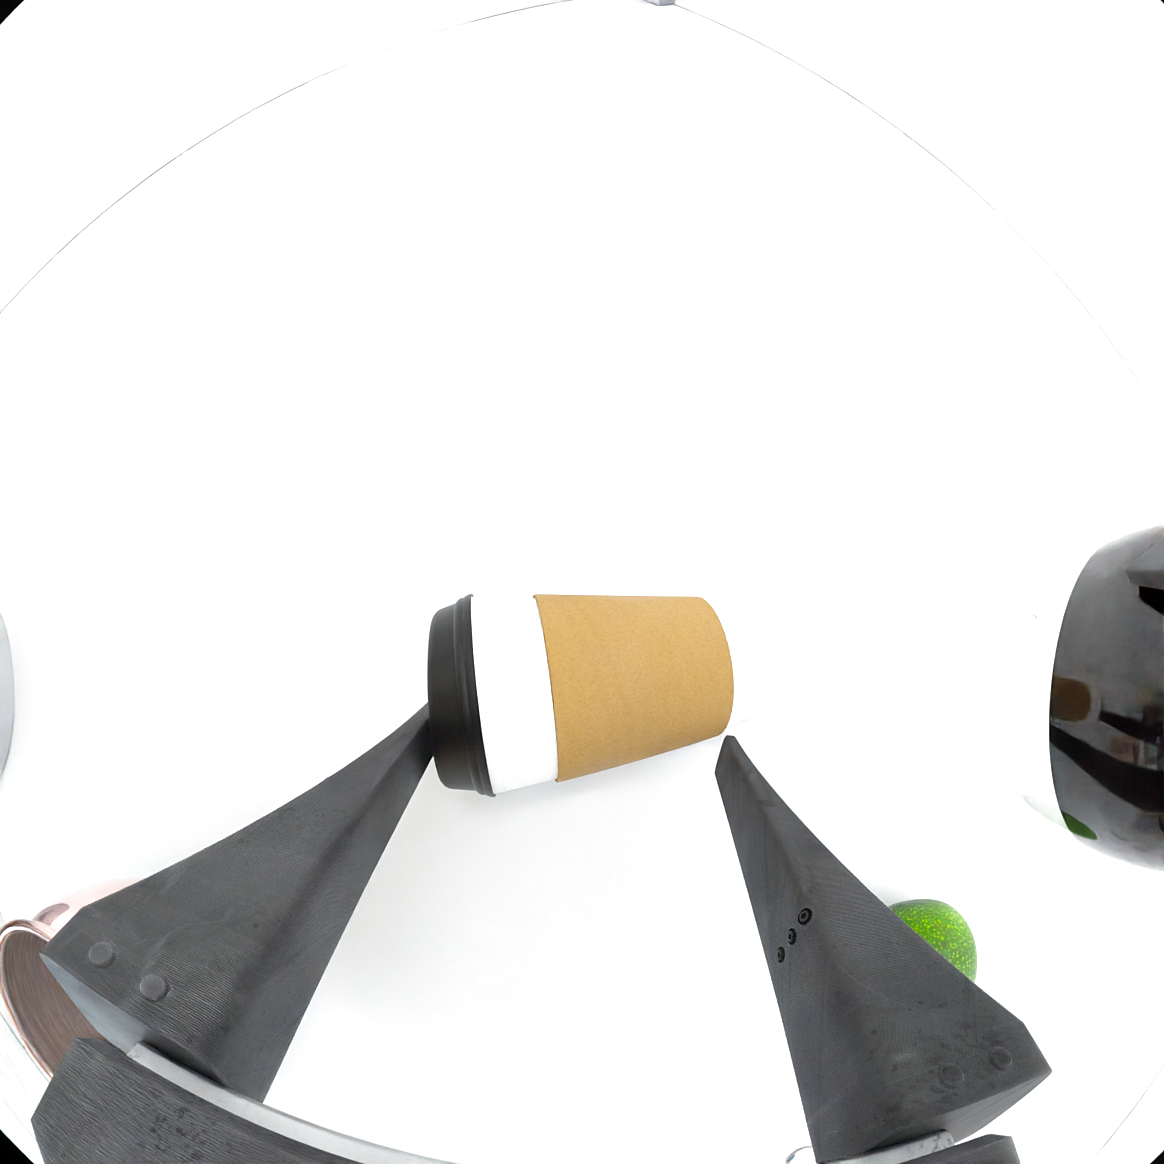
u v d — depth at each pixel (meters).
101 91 0.157
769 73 0.325
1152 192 0.174
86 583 0.188
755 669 0.159
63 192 0.197
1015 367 0.264
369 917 0.172
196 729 0.181
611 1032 0.169
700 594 0.212
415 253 0.240
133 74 0.167
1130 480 0.259
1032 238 0.301
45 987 0.086
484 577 0.206
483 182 0.256
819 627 0.213
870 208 0.283
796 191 0.277
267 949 0.057
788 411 0.234
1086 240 0.256
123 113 0.188
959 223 0.296
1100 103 0.159
